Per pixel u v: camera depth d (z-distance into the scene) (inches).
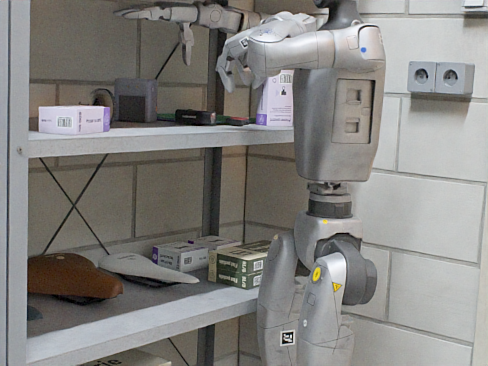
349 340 62.81
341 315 62.62
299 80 65.64
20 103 52.61
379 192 87.93
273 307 70.63
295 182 94.67
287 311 70.89
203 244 86.53
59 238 78.79
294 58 57.98
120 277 79.02
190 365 95.41
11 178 52.74
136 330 63.38
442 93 80.43
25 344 55.08
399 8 84.88
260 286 72.35
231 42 65.79
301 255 67.38
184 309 69.49
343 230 65.40
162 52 86.28
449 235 83.25
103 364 72.82
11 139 52.40
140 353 76.06
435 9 82.41
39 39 74.45
